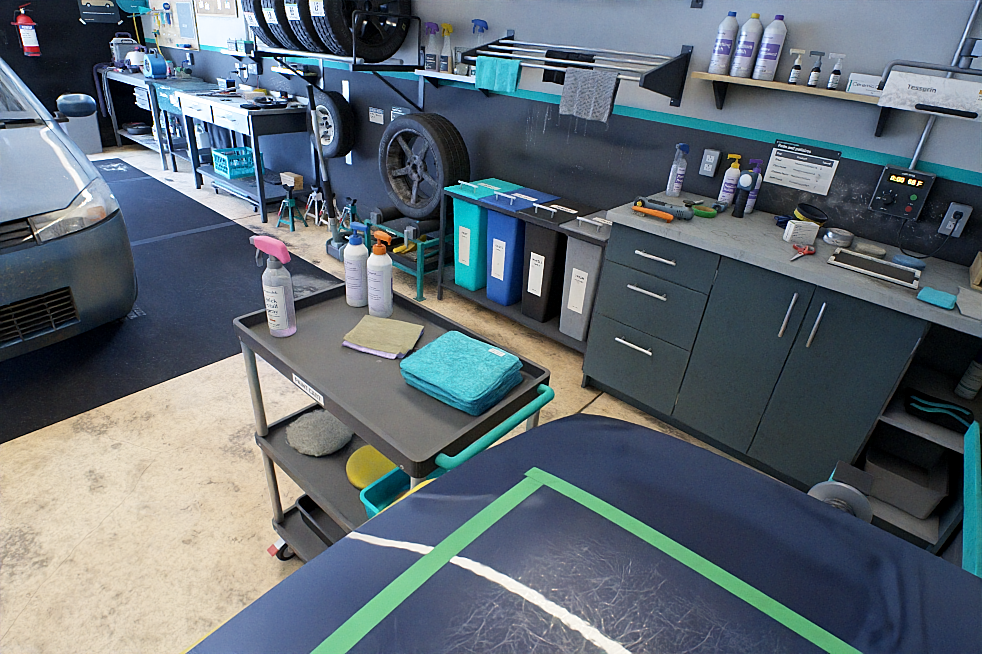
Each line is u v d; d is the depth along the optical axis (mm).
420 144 3568
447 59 3046
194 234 3880
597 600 528
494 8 2844
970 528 1003
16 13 5079
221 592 1486
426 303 3199
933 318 1486
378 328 1260
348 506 1229
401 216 3403
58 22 5372
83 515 1663
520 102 2937
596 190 2808
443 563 562
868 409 1716
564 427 835
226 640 484
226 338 2667
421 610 510
